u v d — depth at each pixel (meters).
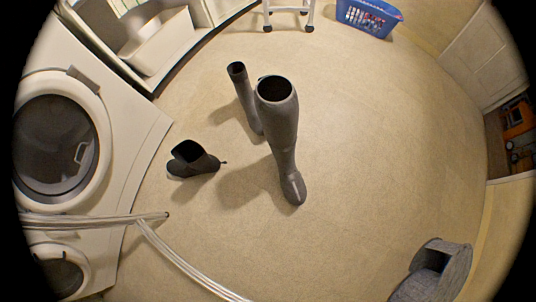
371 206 0.557
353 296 0.440
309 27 0.806
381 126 0.650
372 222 0.538
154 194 0.612
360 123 0.658
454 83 0.740
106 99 0.300
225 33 0.899
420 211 0.521
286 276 0.499
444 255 0.407
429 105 0.675
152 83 0.663
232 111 0.703
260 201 0.591
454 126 0.626
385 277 0.449
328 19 0.914
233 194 0.602
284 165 0.475
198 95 0.745
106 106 0.311
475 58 0.385
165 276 0.491
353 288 0.455
